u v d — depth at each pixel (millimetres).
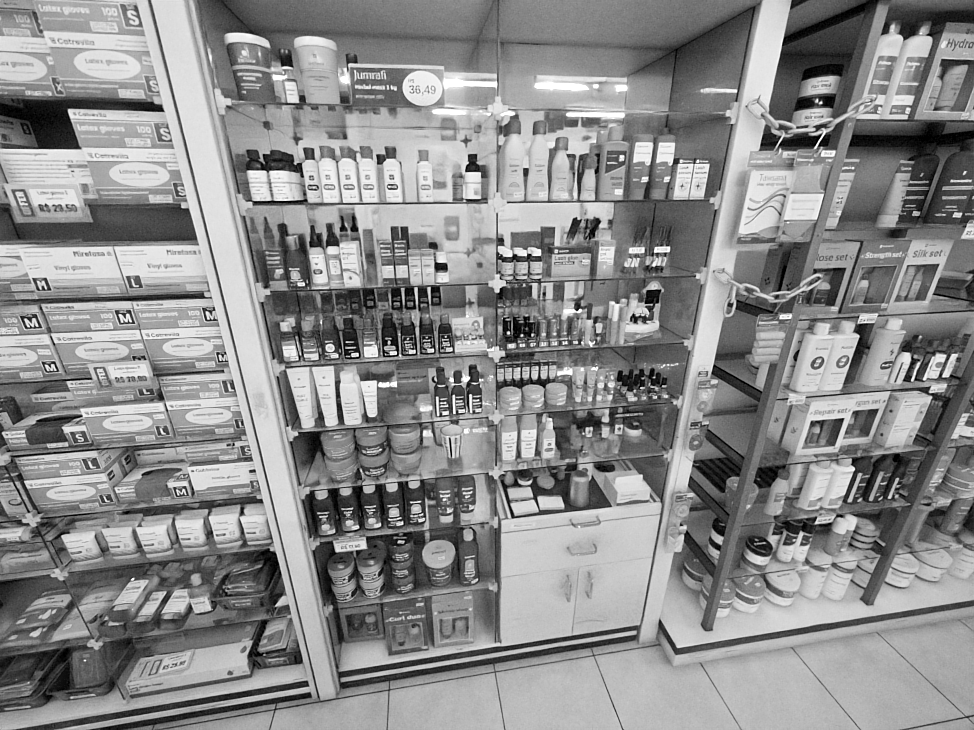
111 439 1140
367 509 1356
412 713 1541
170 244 1018
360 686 1627
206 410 1157
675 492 1483
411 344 1174
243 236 984
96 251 980
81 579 1621
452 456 1412
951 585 1880
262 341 1079
